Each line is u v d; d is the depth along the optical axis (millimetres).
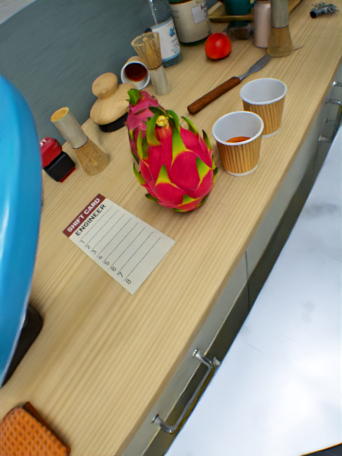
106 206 385
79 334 293
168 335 264
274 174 325
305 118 358
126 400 242
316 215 376
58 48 431
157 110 243
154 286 296
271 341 312
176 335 261
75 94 499
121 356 266
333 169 406
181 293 282
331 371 274
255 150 303
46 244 384
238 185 333
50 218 411
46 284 345
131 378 252
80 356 279
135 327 278
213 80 475
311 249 354
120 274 317
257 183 326
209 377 345
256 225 307
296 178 523
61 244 374
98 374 263
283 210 533
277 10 389
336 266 331
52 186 454
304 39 471
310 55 436
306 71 414
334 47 431
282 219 570
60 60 444
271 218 453
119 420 234
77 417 246
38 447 225
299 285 335
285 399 275
